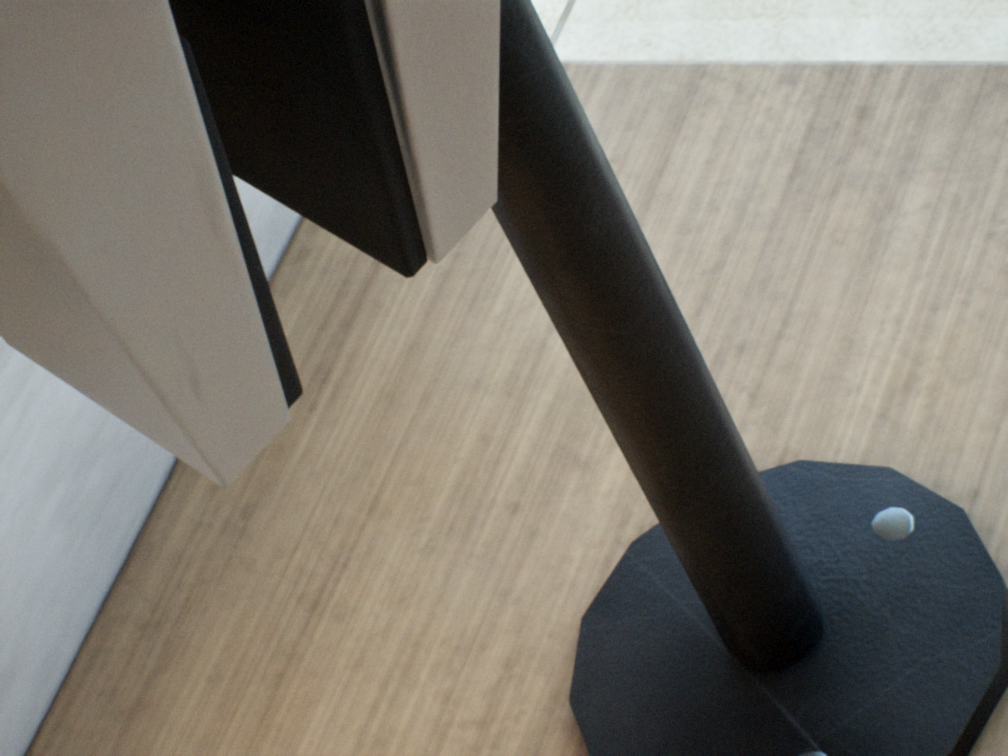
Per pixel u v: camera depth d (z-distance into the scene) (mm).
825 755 391
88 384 159
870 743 390
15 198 127
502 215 335
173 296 143
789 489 426
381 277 503
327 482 473
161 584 472
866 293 455
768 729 396
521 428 465
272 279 514
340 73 150
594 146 332
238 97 162
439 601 446
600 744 409
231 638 458
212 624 462
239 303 148
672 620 416
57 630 466
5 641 454
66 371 160
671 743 402
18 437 454
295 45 152
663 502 374
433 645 441
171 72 132
